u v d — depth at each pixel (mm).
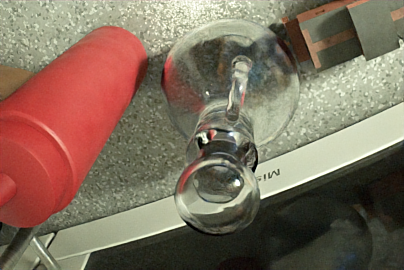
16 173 166
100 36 303
